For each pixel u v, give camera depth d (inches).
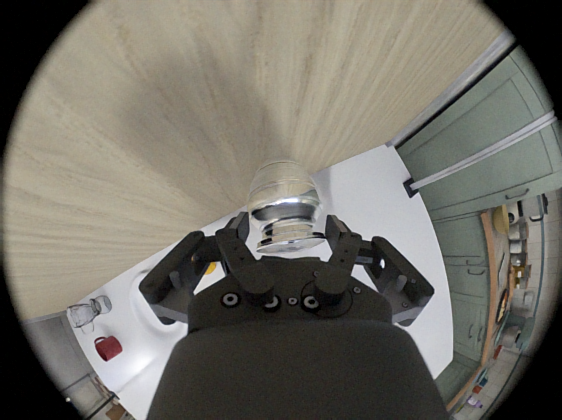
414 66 4.86
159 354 12.20
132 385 9.16
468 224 22.19
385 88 6.65
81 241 4.38
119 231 6.69
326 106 6.88
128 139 3.12
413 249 17.52
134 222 7.13
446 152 22.71
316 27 2.59
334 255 2.94
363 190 18.17
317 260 3.19
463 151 18.56
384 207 18.07
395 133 16.85
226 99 4.18
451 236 28.19
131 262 12.53
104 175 3.33
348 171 18.41
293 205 5.20
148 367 11.22
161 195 6.84
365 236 17.22
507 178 10.48
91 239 5.04
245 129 6.11
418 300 2.05
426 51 3.60
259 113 5.58
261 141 7.54
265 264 3.00
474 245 21.34
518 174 7.85
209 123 4.77
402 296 2.37
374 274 3.70
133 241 8.99
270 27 2.32
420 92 7.95
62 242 3.05
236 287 2.39
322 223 17.06
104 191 3.82
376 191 18.32
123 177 4.13
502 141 4.58
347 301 2.17
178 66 2.31
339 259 2.82
